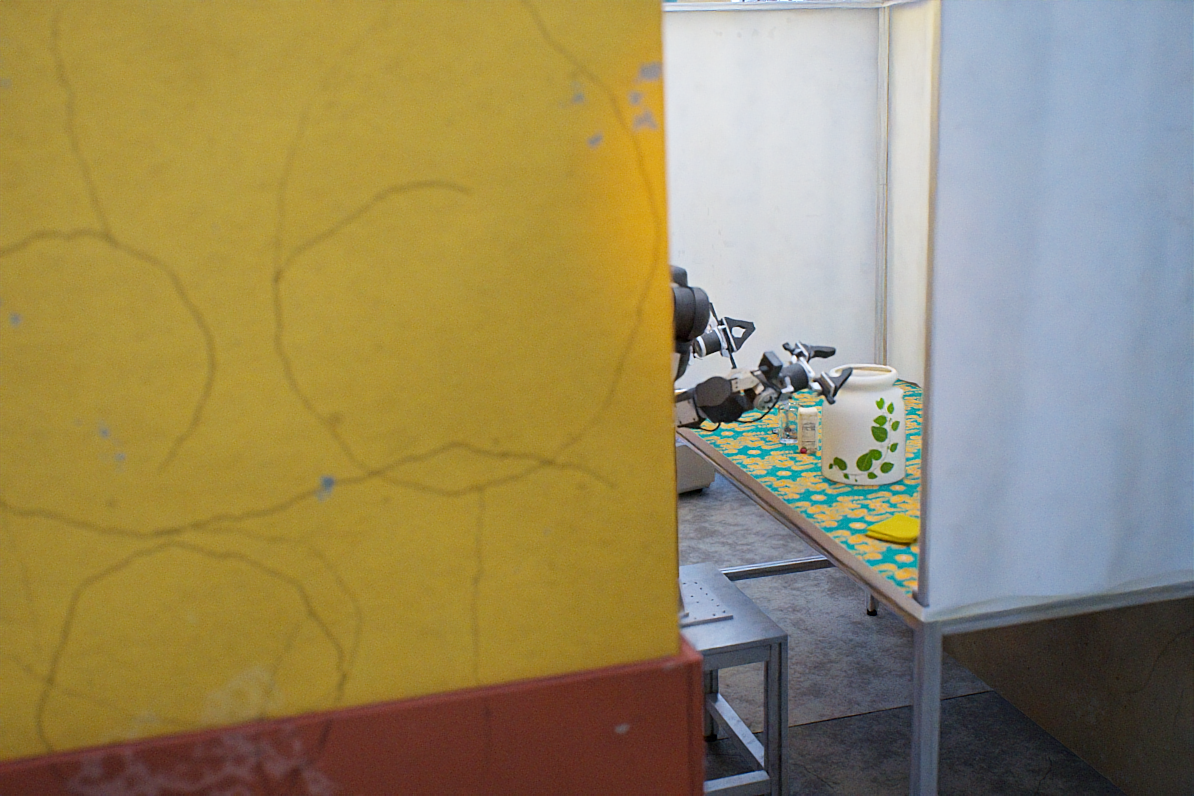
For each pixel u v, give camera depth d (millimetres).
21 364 1162
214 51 1144
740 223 3284
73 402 1182
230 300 1200
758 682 3220
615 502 1358
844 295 3419
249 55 1153
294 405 1240
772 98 3234
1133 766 2592
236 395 1222
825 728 2963
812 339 3411
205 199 1172
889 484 2422
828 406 2440
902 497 2337
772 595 3802
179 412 1211
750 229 3303
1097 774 2704
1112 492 1817
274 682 1301
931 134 1659
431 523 1307
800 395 3225
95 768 1250
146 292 1177
